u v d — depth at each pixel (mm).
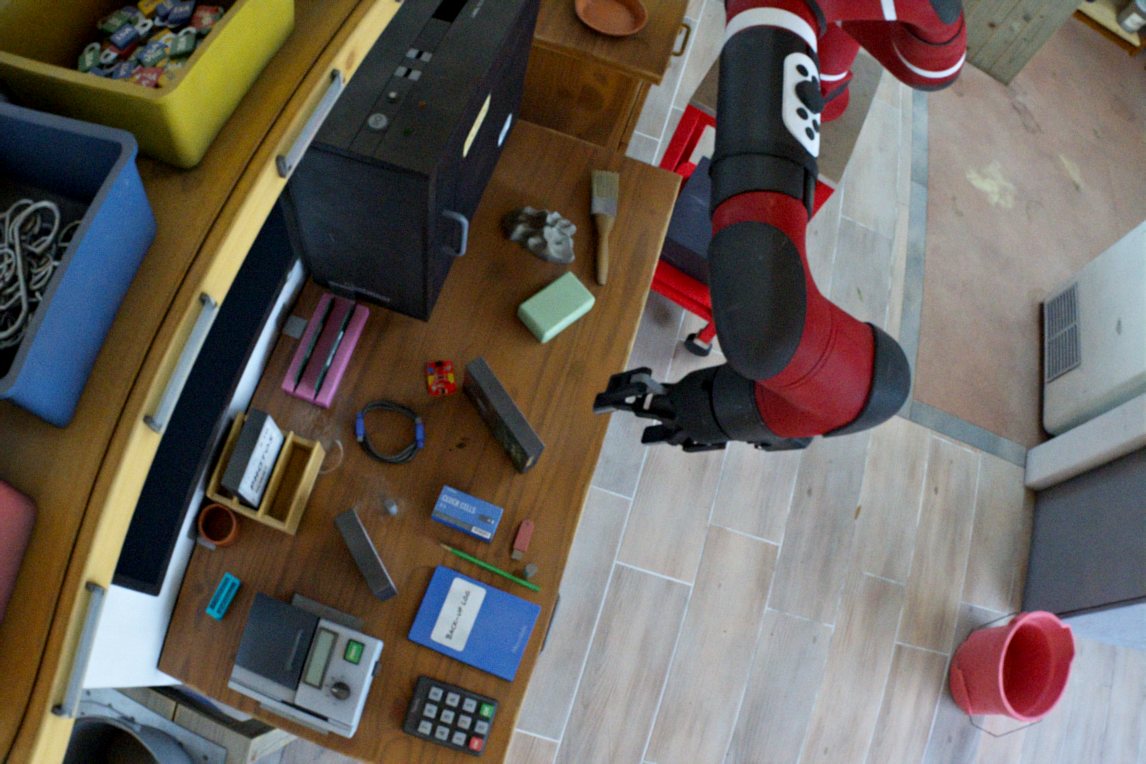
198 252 353
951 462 2069
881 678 1826
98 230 284
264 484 953
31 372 259
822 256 2209
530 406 1119
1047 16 2312
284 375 1067
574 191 1251
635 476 1890
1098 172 2720
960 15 694
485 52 841
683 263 1807
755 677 1776
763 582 1859
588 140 1408
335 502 1024
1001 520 2041
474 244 1187
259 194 380
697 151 2252
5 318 304
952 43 746
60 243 317
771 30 616
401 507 1039
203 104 339
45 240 311
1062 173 2637
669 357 2010
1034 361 2258
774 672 1788
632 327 1188
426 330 1128
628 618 1774
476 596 1008
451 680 975
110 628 724
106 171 309
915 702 1818
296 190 869
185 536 927
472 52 838
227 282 380
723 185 586
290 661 853
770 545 1893
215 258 354
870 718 1785
